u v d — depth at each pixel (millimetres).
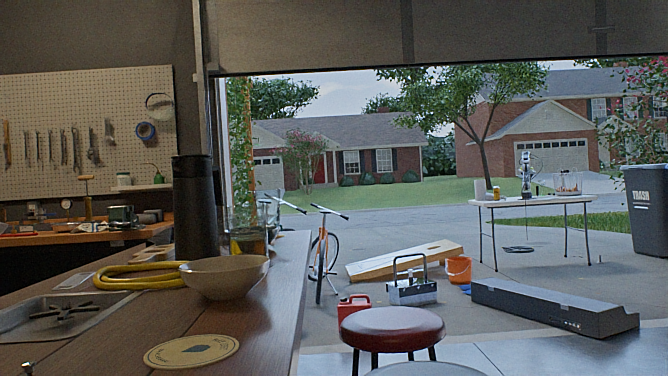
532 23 2955
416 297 3942
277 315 635
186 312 676
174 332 586
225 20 2886
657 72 8551
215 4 2874
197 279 701
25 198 2933
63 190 2940
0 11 2928
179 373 456
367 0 2907
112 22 2952
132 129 2946
